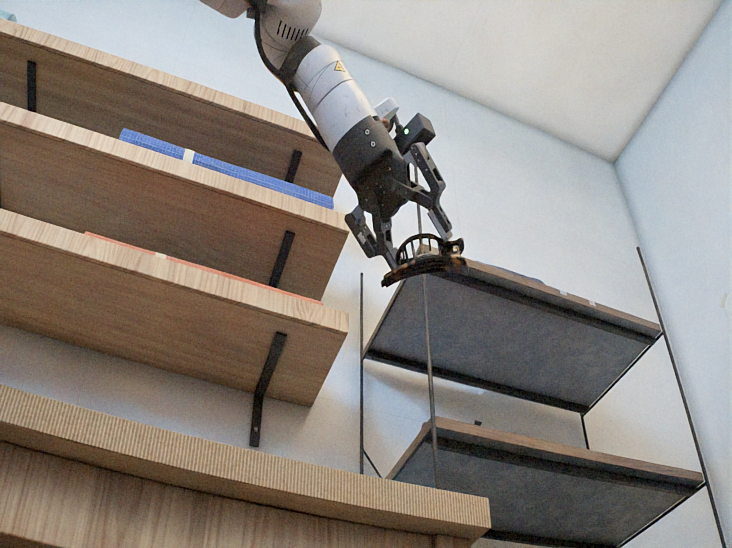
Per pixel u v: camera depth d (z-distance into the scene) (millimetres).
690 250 1997
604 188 2360
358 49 2168
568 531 1300
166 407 1207
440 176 779
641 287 2099
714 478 1711
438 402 1484
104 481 536
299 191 1342
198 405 1237
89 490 526
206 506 563
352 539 603
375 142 776
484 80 2254
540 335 1386
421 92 2194
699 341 1883
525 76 2242
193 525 549
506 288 1281
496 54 2184
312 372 1250
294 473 582
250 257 1360
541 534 1303
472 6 2065
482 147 2159
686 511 1610
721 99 1968
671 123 2199
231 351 1203
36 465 517
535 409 1595
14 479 502
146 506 540
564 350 1424
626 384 1793
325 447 1302
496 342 1399
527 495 1172
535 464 1062
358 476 607
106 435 528
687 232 2026
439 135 2092
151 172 1202
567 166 2331
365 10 2072
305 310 1157
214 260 1365
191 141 1433
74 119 1380
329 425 1334
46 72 1295
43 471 517
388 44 2157
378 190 801
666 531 1543
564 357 1442
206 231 1308
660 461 1675
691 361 1899
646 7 2053
